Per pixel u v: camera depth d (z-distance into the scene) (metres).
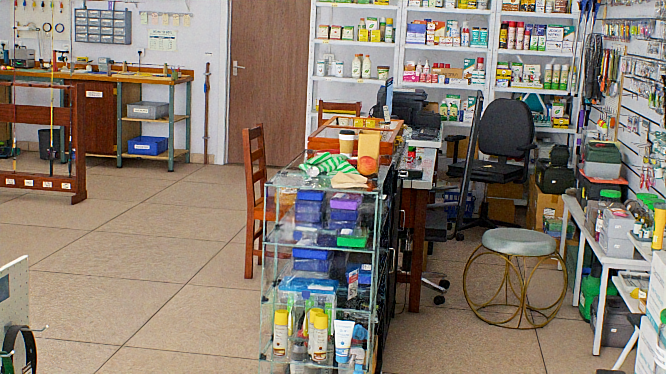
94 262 5.451
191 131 9.105
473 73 7.214
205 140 9.035
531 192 6.811
